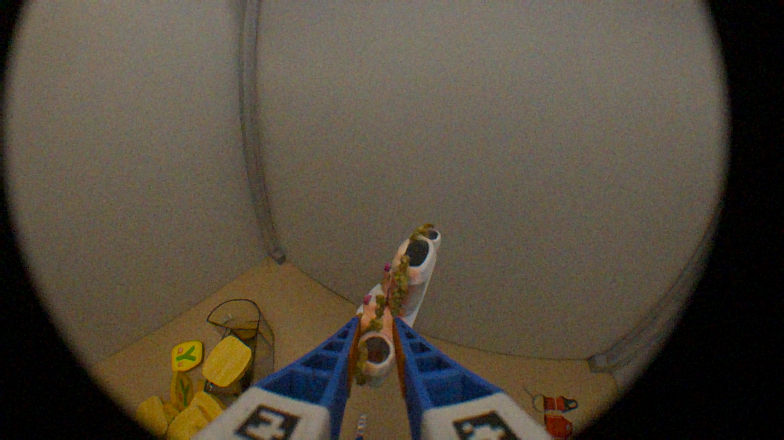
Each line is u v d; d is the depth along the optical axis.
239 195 0.361
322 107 0.262
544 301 0.126
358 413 0.098
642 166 0.065
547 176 0.130
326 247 0.317
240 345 0.127
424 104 0.189
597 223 0.097
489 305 0.169
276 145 0.340
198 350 0.129
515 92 0.140
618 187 0.084
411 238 0.099
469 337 0.187
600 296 0.079
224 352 0.109
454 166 0.182
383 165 0.226
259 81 0.343
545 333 0.117
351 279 0.301
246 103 0.340
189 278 0.225
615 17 0.065
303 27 0.259
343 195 0.268
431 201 0.200
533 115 0.133
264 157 0.374
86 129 0.093
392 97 0.206
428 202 0.202
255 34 0.329
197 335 0.158
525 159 0.142
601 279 0.084
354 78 0.227
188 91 0.246
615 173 0.086
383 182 0.229
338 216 0.282
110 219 0.117
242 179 0.369
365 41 0.211
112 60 0.118
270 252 0.413
